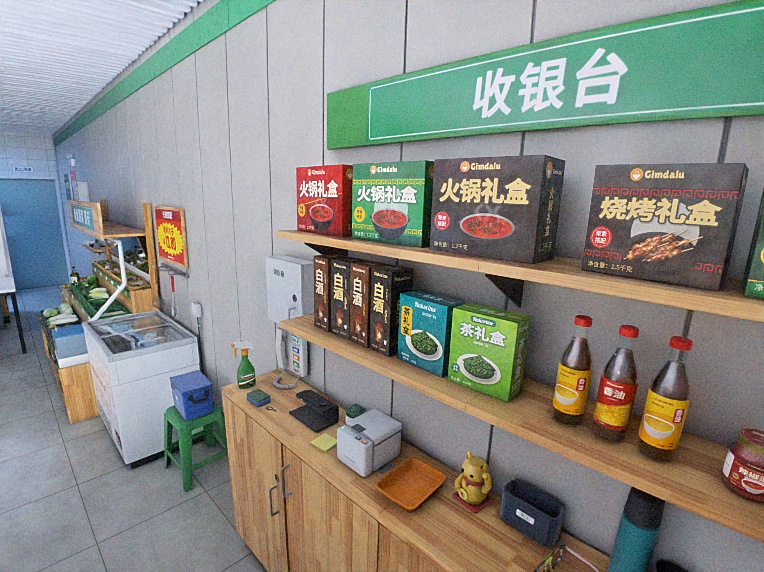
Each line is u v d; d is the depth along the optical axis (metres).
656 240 0.649
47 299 6.407
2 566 1.775
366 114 1.296
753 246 0.585
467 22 1.017
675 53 0.708
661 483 0.647
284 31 1.575
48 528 2.022
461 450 1.257
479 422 1.191
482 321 0.925
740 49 0.641
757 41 0.624
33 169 6.744
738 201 0.569
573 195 0.904
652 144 0.778
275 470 1.516
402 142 1.243
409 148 1.220
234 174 2.055
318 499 1.315
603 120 0.816
